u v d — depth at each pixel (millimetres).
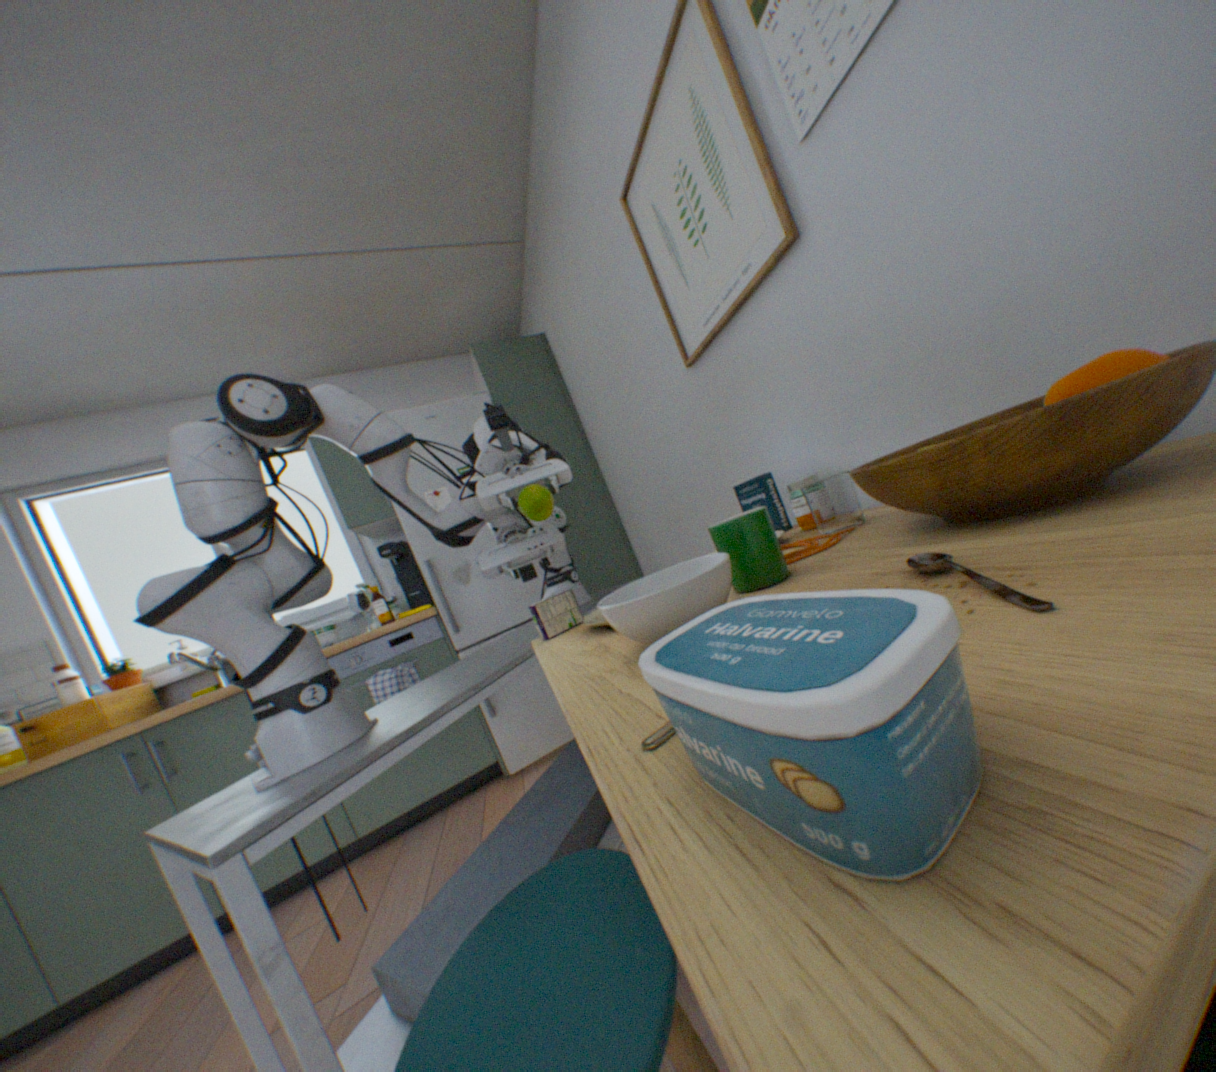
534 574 994
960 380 555
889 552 398
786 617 162
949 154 480
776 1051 81
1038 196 431
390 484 801
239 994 627
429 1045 377
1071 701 137
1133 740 115
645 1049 312
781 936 101
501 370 1939
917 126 496
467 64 1140
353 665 1595
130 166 1076
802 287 710
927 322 564
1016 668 164
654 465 1500
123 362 1625
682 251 935
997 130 440
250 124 1087
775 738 106
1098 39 365
